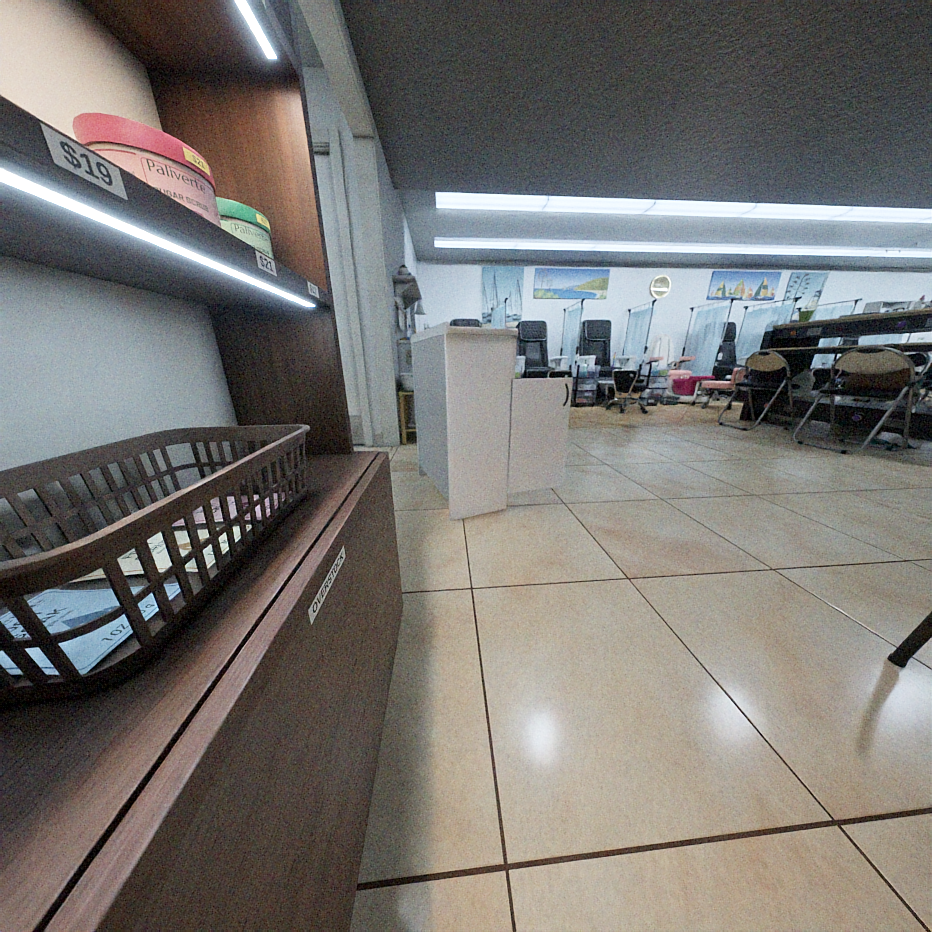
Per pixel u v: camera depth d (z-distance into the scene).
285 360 0.526
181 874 0.127
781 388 2.738
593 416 3.744
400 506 1.448
